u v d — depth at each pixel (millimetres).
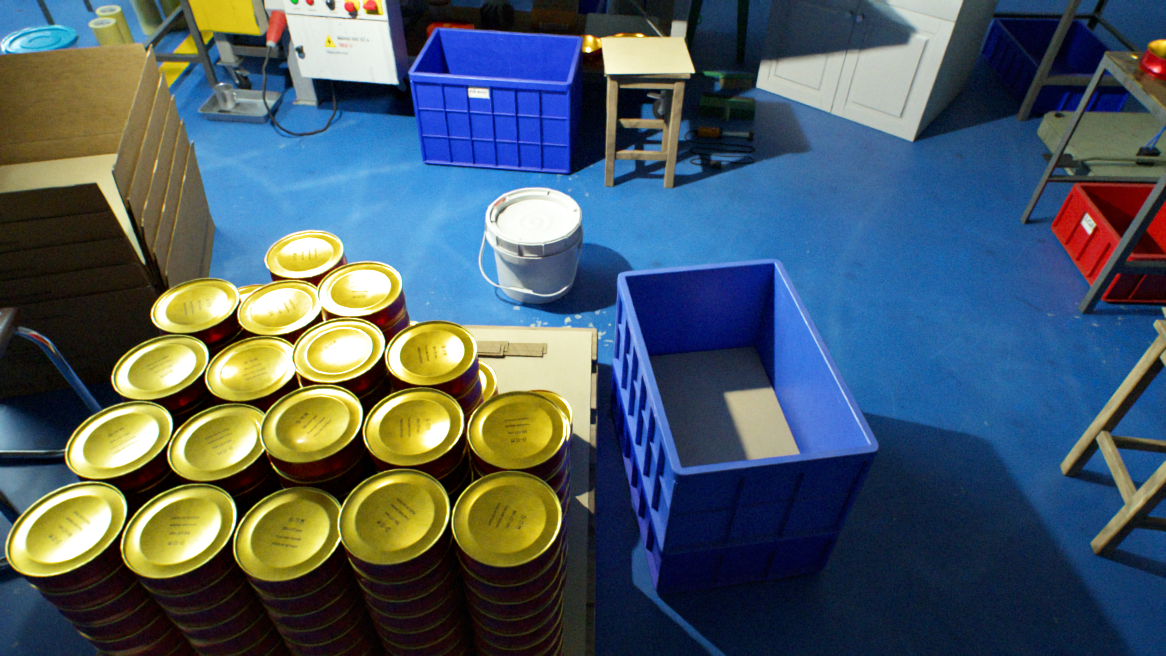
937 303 2552
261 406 1448
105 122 2453
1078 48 3749
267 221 2819
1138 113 3310
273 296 1638
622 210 2904
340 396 1367
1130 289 2534
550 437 1307
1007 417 2205
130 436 1368
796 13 3309
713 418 1928
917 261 2710
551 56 3146
